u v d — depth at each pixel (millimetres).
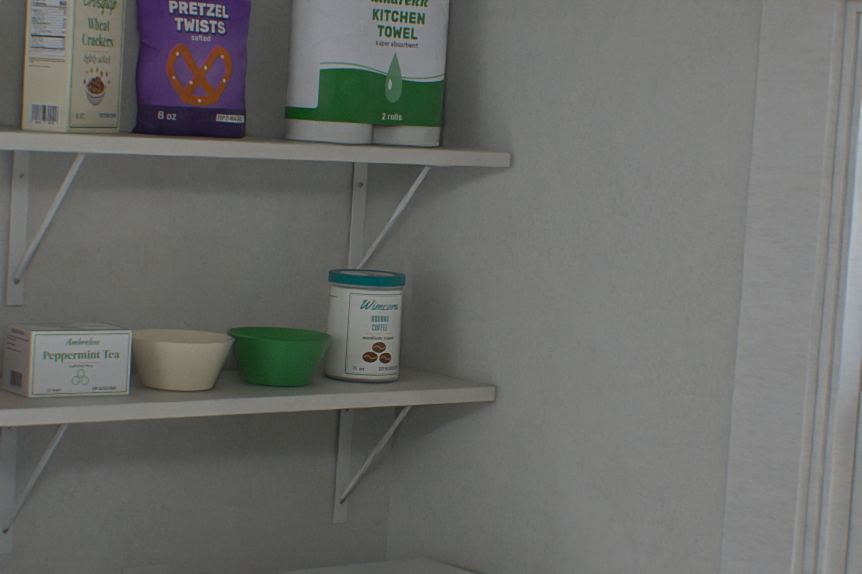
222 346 2687
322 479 3031
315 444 3017
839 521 2505
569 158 2813
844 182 2466
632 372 2727
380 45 2801
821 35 2460
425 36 2847
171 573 2892
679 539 2665
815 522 2498
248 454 2949
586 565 2794
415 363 3063
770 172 2521
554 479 2840
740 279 2584
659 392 2690
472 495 2969
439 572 2912
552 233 2840
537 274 2863
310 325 2990
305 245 2971
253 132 2898
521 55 2884
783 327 2507
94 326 2635
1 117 2665
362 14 2775
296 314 2974
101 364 2603
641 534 2716
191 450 2891
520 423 2891
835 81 2458
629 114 2727
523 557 2888
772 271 2520
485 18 2940
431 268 3033
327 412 3024
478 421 2958
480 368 2954
